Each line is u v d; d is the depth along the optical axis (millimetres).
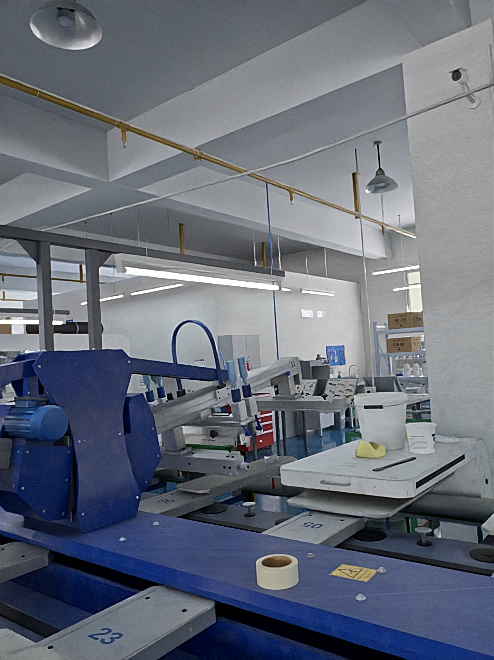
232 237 11486
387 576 1364
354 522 1973
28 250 2010
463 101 3490
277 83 4534
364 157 7262
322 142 6660
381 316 12176
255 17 4143
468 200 3465
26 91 3747
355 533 2004
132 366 2224
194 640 1437
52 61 4560
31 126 5251
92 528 1898
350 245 10451
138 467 2163
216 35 4341
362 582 1338
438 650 1036
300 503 2166
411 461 2269
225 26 4231
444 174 3562
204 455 2393
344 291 11892
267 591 1320
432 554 1763
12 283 13079
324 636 1311
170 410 2424
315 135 6435
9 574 1734
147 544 1724
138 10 3976
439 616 1144
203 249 12520
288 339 9982
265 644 1291
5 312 4300
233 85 4835
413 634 1079
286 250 13246
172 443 2471
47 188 6706
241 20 4169
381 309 12178
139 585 1735
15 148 5099
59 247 9785
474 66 3449
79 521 1858
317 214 9537
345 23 4140
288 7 4049
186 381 8835
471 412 3442
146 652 1186
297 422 9841
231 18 4137
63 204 6639
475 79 3445
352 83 4107
